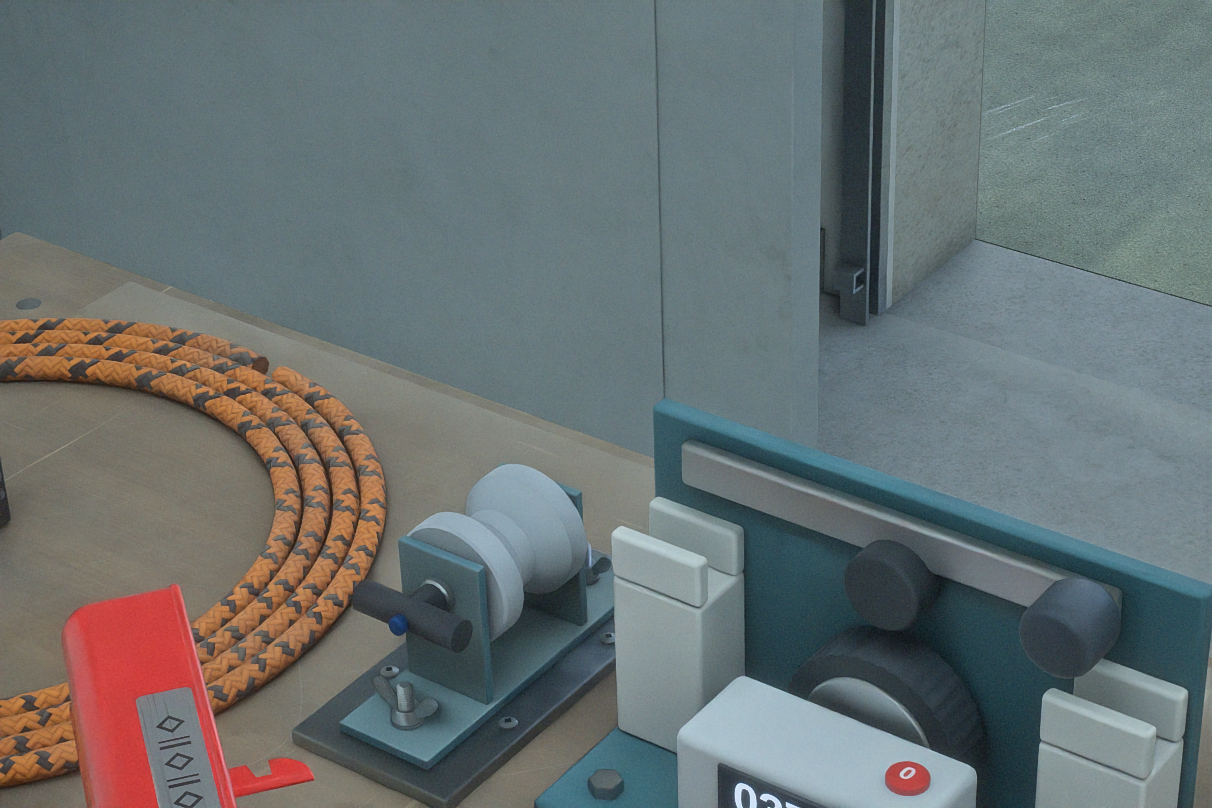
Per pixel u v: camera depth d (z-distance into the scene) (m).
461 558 0.924
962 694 0.858
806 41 2.048
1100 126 3.383
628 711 0.927
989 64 3.553
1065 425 2.778
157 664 0.671
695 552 0.904
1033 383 2.852
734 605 0.903
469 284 2.378
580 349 2.324
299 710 0.964
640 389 2.299
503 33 2.218
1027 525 0.828
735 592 0.901
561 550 0.950
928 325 2.964
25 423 1.139
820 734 0.850
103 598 1.027
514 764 0.934
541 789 0.922
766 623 0.909
